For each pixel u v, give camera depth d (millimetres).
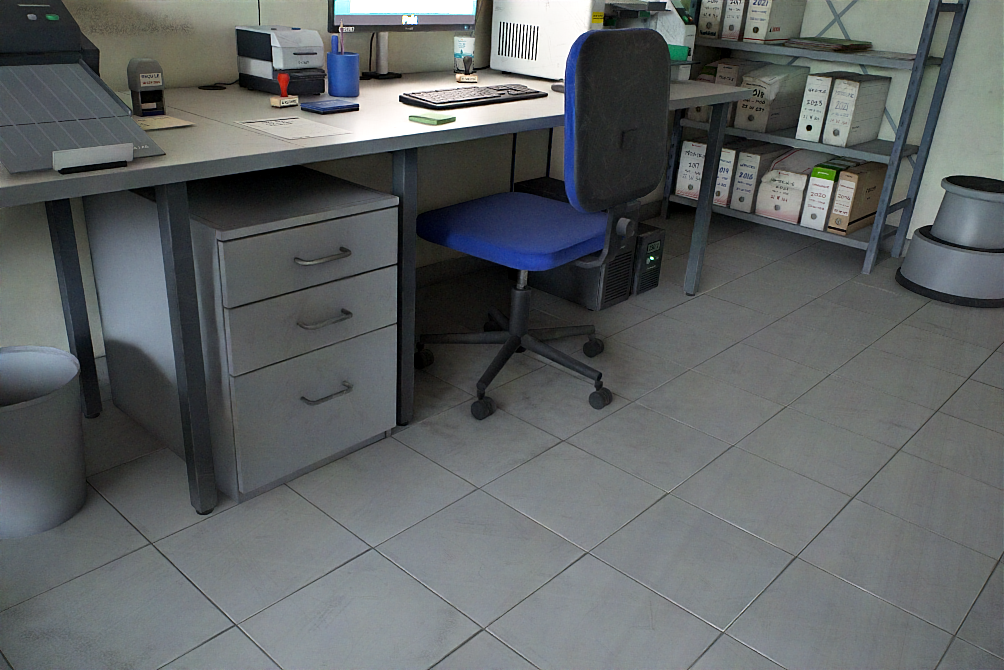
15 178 1207
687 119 3755
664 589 1578
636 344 2613
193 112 1767
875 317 2945
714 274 3274
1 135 1250
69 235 1842
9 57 1399
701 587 1589
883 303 3081
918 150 3445
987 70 3245
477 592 1541
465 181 2953
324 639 1414
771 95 3494
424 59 2637
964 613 1563
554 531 1722
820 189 3433
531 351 2522
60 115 1340
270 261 1583
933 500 1905
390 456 1946
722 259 3456
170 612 1451
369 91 2187
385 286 1827
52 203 1794
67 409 1583
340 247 1697
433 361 2377
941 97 3337
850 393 2383
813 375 2480
